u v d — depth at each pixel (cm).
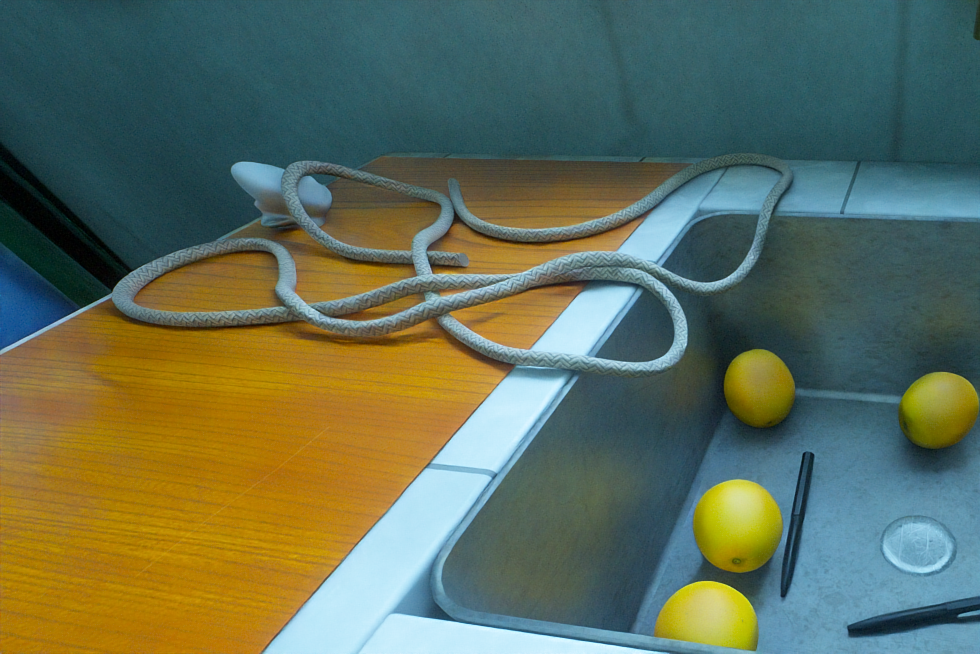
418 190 42.2
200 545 21.0
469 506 22.2
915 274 41.4
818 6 38.8
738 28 40.5
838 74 41.7
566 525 28.1
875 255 40.8
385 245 37.9
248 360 29.2
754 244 38.6
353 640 18.3
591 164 47.0
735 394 45.1
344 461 23.8
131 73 50.3
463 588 21.4
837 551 40.2
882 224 38.9
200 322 31.0
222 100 50.8
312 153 53.4
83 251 67.8
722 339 47.3
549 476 26.3
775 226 40.3
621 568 34.4
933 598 37.4
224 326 31.5
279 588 19.6
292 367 28.6
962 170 43.5
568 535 28.4
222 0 44.5
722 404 49.8
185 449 24.7
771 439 48.3
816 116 44.1
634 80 44.2
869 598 37.5
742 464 46.4
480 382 27.2
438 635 18.3
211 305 33.2
